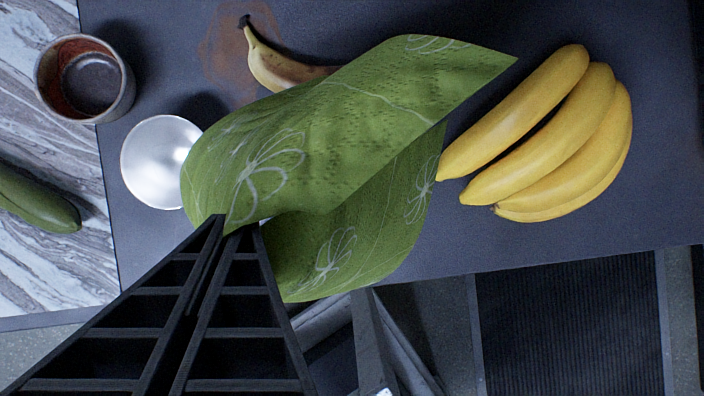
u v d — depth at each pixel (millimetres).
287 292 178
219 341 101
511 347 1424
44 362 95
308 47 530
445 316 1414
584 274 1416
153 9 523
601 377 1437
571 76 457
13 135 525
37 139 526
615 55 540
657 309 1429
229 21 525
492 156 482
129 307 113
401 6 530
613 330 1429
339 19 529
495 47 536
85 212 532
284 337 100
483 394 1429
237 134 263
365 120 143
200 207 253
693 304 1433
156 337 101
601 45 539
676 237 555
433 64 151
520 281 1411
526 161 463
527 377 1431
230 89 531
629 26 539
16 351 1384
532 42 537
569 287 1418
